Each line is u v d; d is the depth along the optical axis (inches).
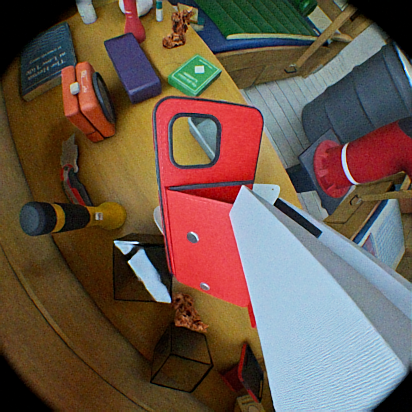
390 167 10.30
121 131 9.32
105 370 6.30
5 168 6.27
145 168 9.77
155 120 2.95
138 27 7.94
